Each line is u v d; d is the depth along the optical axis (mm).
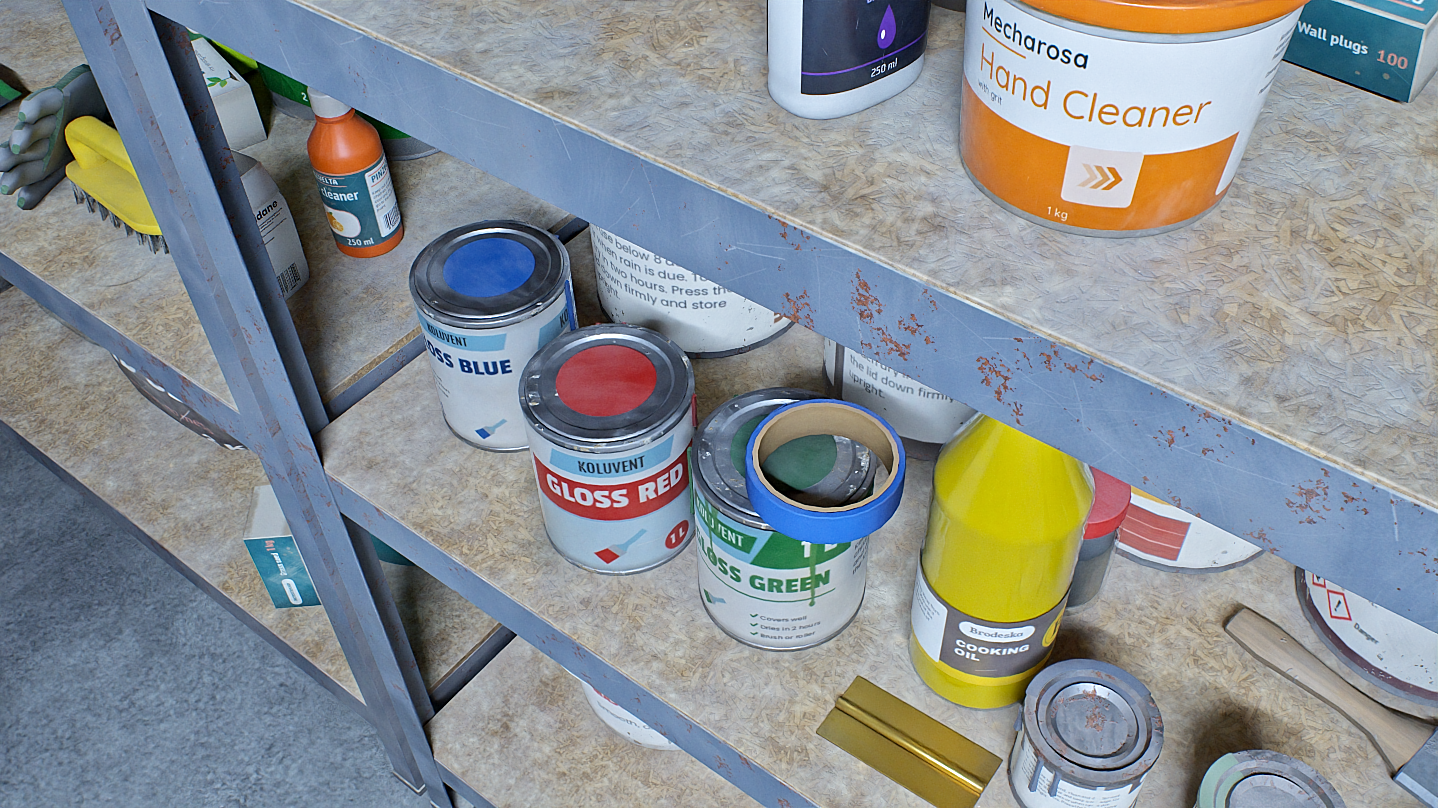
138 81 734
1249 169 463
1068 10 375
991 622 701
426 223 1117
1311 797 661
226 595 1365
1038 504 643
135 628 1502
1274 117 485
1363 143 472
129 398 1572
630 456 767
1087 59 387
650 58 525
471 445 932
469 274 867
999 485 643
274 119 1236
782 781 747
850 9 455
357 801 1344
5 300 1705
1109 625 814
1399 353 396
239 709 1424
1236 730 761
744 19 544
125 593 1538
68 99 1084
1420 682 757
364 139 1018
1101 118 400
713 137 485
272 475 999
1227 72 388
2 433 1726
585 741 1233
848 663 799
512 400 890
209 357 1006
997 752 755
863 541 771
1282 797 662
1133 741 682
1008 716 771
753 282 483
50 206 1147
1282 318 408
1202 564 831
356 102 585
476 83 519
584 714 1254
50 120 1081
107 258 1094
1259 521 398
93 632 1500
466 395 891
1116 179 416
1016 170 432
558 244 890
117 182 1109
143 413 1553
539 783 1204
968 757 751
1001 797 735
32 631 1503
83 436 1529
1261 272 424
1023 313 412
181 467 1491
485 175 1164
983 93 428
